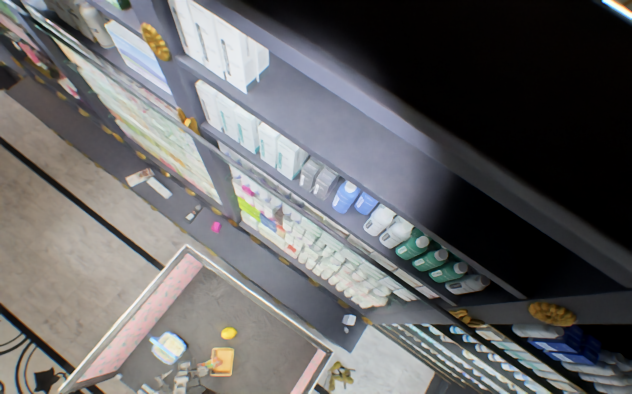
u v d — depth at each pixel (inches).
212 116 42.71
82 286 115.69
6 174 125.57
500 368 63.68
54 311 111.78
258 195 65.13
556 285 27.20
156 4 28.07
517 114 14.96
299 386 80.52
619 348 47.76
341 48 14.92
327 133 32.67
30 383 103.70
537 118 15.04
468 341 63.28
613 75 16.79
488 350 61.06
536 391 62.98
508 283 29.70
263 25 15.79
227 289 92.17
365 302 82.01
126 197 128.75
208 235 97.57
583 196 13.86
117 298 115.89
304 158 42.76
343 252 59.07
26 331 108.57
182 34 31.26
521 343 46.15
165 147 78.42
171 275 76.57
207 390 76.15
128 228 124.77
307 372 82.73
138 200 128.98
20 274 114.28
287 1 15.51
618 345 47.90
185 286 90.75
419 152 33.33
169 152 80.18
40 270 115.61
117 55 47.41
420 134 21.32
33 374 104.67
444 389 110.38
